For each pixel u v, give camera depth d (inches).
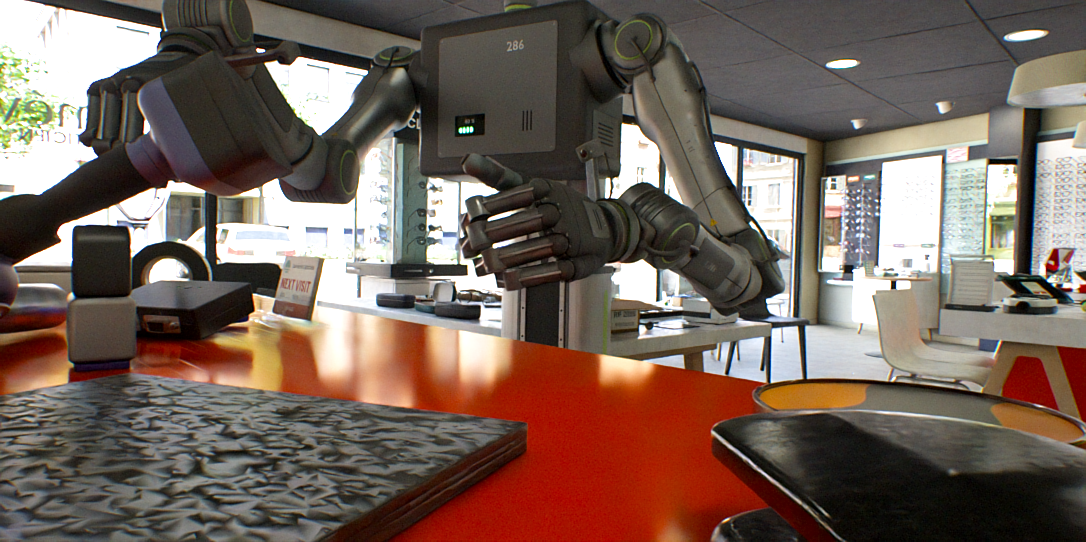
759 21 180.48
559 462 9.13
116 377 12.11
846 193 348.83
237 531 5.77
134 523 5.89
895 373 222.86
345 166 41.80
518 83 48.87
